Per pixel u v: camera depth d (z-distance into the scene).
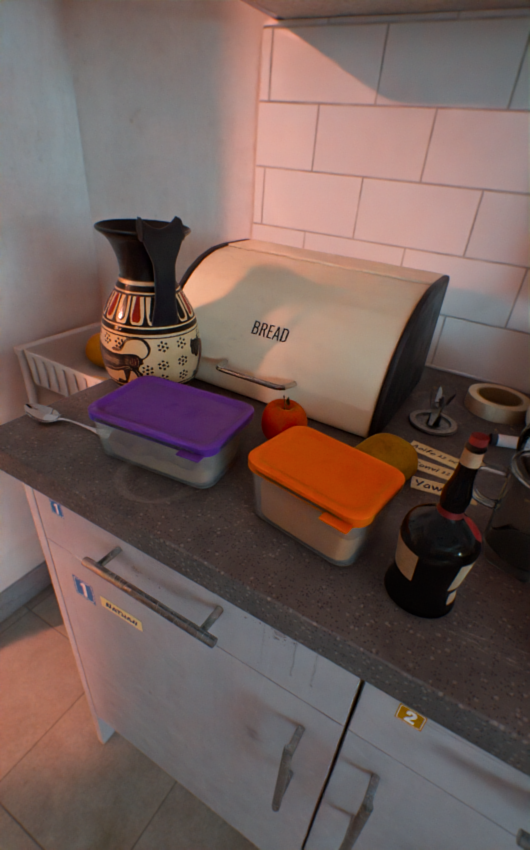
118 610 0.655
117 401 0.520
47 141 0.978
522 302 0.722
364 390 0.582
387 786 0.488
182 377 0.617
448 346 0.812
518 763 0.311
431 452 0.590
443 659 0.343
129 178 1.018
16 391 1.116
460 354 0.808
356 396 0.588
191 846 0.919
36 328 1.105
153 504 0.465
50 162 0.999
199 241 0.997
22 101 0.909
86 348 1.139
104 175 1.051
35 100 0.930
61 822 0.936
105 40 0.900
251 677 0.537
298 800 0.626
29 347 1.052
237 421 0.495
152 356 0.576
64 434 0.561
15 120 0.910
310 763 0.558
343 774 0.527
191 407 0.521
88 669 0.859
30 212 0.998
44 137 0.970
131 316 0.559
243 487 0.500
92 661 0.825
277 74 0.759
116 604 0.650
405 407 0.697
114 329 0.570
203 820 0.956
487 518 0.487
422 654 0.345
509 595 0.400
